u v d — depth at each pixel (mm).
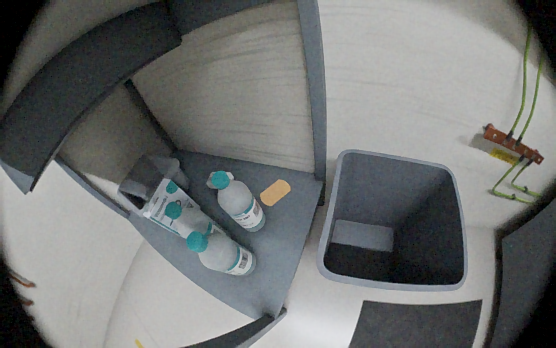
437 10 113
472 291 281
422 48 186
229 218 557
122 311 474
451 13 98
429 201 362
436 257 259
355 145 447
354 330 389
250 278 420
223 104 506
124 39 177
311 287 530
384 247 551
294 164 629
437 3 102
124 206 662
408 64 225
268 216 536
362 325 391
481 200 337
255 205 444
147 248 737
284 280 403
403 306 387
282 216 527
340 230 641
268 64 348
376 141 405
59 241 273
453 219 237
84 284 349
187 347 96
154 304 526
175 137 828
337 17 215
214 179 347
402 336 310
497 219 330
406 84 258
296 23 250
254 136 583
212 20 254
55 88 83
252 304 371
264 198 581
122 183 597
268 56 331
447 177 288
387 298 431
